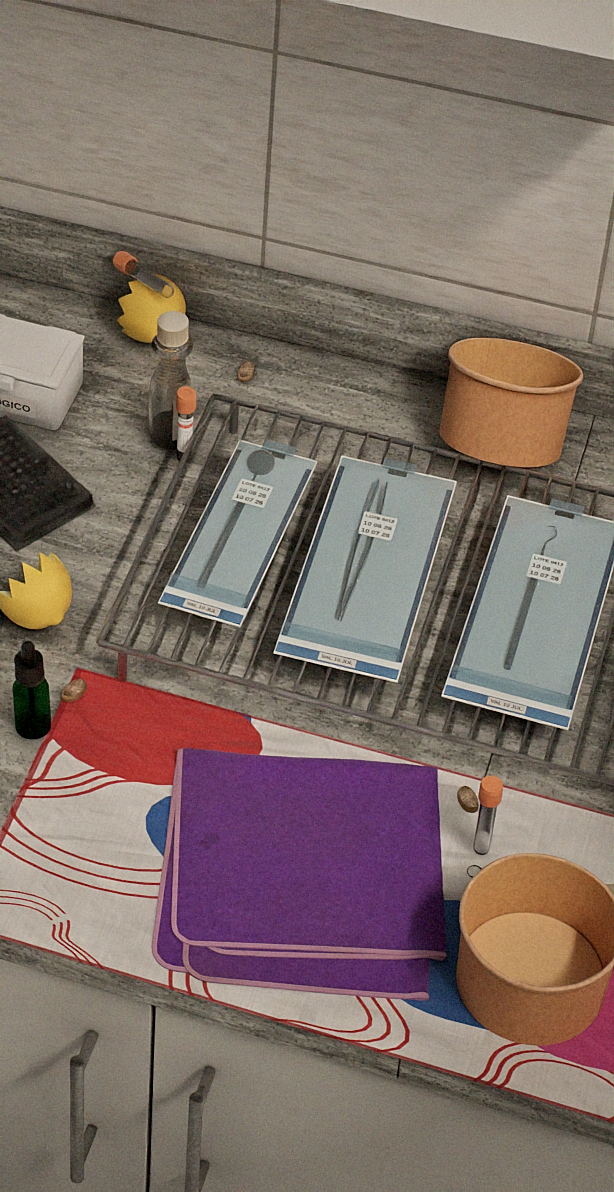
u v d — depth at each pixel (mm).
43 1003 1967
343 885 1937
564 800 2004
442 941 1903
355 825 1977
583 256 2228
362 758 2030
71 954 1894
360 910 1920
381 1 1762
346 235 2299
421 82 2168
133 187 2345
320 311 2345
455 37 2128
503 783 2015
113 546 2193
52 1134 2085
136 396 2327
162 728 2049
